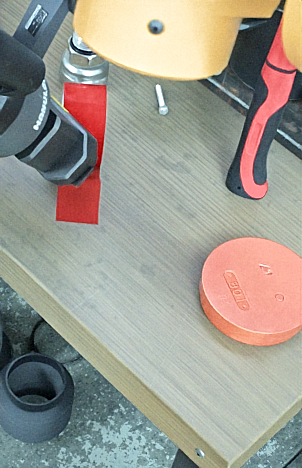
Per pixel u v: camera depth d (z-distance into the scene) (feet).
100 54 1.169
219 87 3.400
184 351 2.738
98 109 2.944
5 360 5.446
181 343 2.754
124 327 2.762
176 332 2.775
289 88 2.778
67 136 2.651
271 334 2.720
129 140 3.238
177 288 2.875
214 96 3.436
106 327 2.754
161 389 2.649
